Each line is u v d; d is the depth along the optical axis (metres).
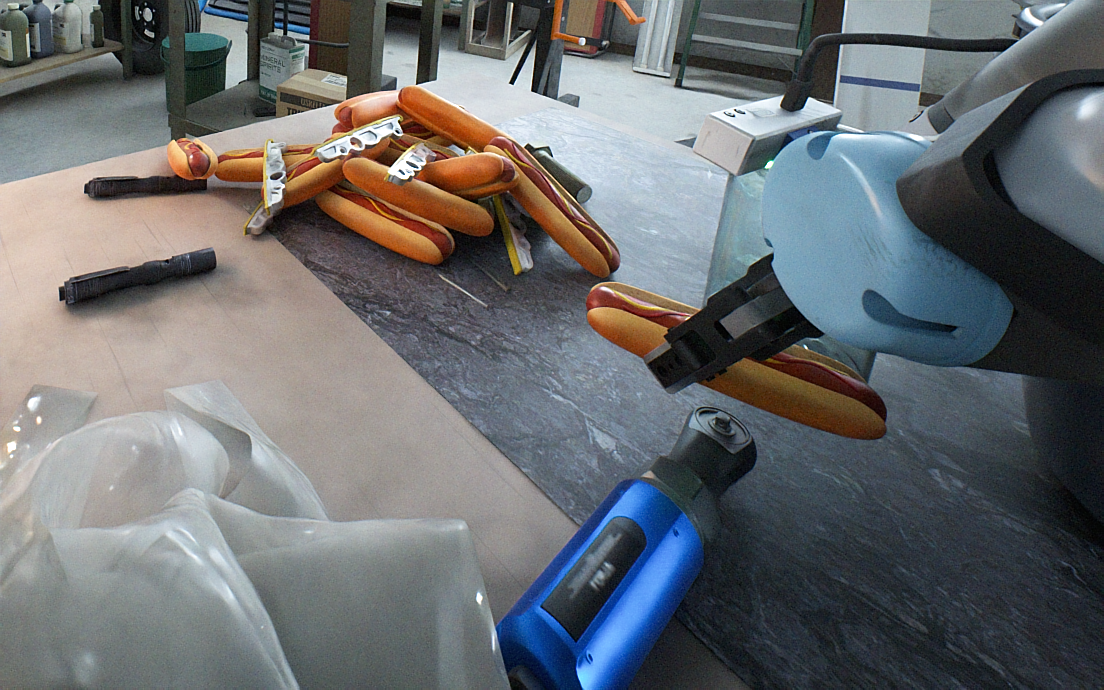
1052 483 0.361
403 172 0.560
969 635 0.287
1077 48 0.223
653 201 0.665
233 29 4.393
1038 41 0.236
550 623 0.251
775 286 0.303
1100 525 0.338
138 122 2.760
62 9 3.050
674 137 2.727
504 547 0.321
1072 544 0.327
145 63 3.308
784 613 0.294
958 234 0.145
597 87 3.352
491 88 1.008
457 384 0.421
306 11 4.340
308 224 0.608
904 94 2.720
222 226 0.603
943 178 0.145
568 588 0.264
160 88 3.190
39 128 2.675
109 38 3.462
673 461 0.329
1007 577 0.311
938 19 3.104
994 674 0.273
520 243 0.555
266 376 0.425
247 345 0.453
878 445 0.383
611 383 0.425
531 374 0.431
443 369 0.434
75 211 0.623
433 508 0.340
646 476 0.324
